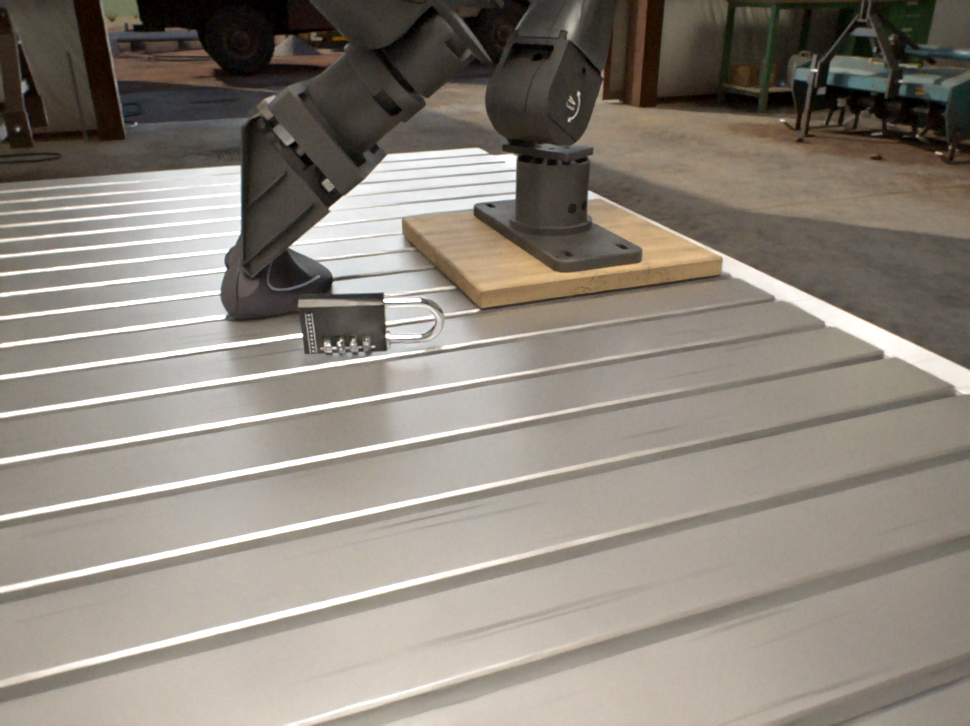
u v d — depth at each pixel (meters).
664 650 0.296
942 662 0.291
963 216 4.026
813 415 0.454
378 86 0.521
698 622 0.318
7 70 3.771
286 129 0.515
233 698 0.277
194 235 0.773
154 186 0.955
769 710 0.272
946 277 3.217
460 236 0.710
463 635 0.303
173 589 0.326
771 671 0.287
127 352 0.533
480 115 6.990
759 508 0.386
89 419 0.452
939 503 0.378
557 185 0.661
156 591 0.325
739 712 0.271
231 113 7.141
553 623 0.309
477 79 9.419
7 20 3.805
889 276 3.230
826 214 4.068
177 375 0.502
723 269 0.688
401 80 0.531
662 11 7.074
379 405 0.466
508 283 0.601
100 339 0.552
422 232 0.721
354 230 0.787
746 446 0.424
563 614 0.313
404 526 0.363
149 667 0.290
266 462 0.412
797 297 0.628
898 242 3.639
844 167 5.057
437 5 0.498
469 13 10.404
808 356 0.524
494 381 0.499
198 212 0.849
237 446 0.426
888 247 3.573
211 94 8.299
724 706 0.273
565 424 0.445
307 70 10.435
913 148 5.600
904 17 7.181
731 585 0.327
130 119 6.860
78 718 0.270
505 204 0.768
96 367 0.519
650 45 7.160
